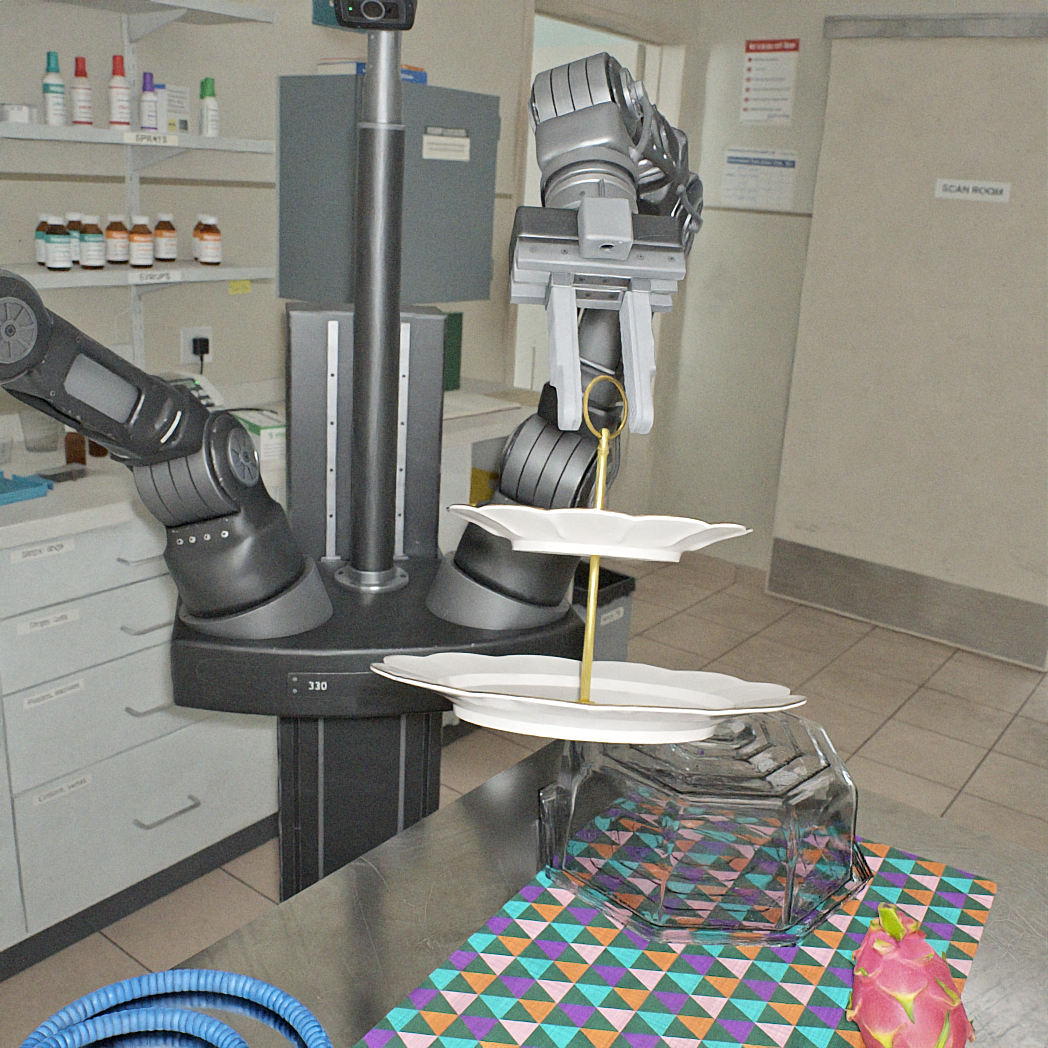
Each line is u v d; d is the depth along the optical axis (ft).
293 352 4.325
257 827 7.973
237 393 8.685
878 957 2.350
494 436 8.738
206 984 2.469
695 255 13.712
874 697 11.149
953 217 11.579
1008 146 11.098
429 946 2.701
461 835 3.180
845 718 10.651
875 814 3.417
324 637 3.819
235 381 8.704
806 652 12.182
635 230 2.360
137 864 6.882
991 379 11.682
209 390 7.448
